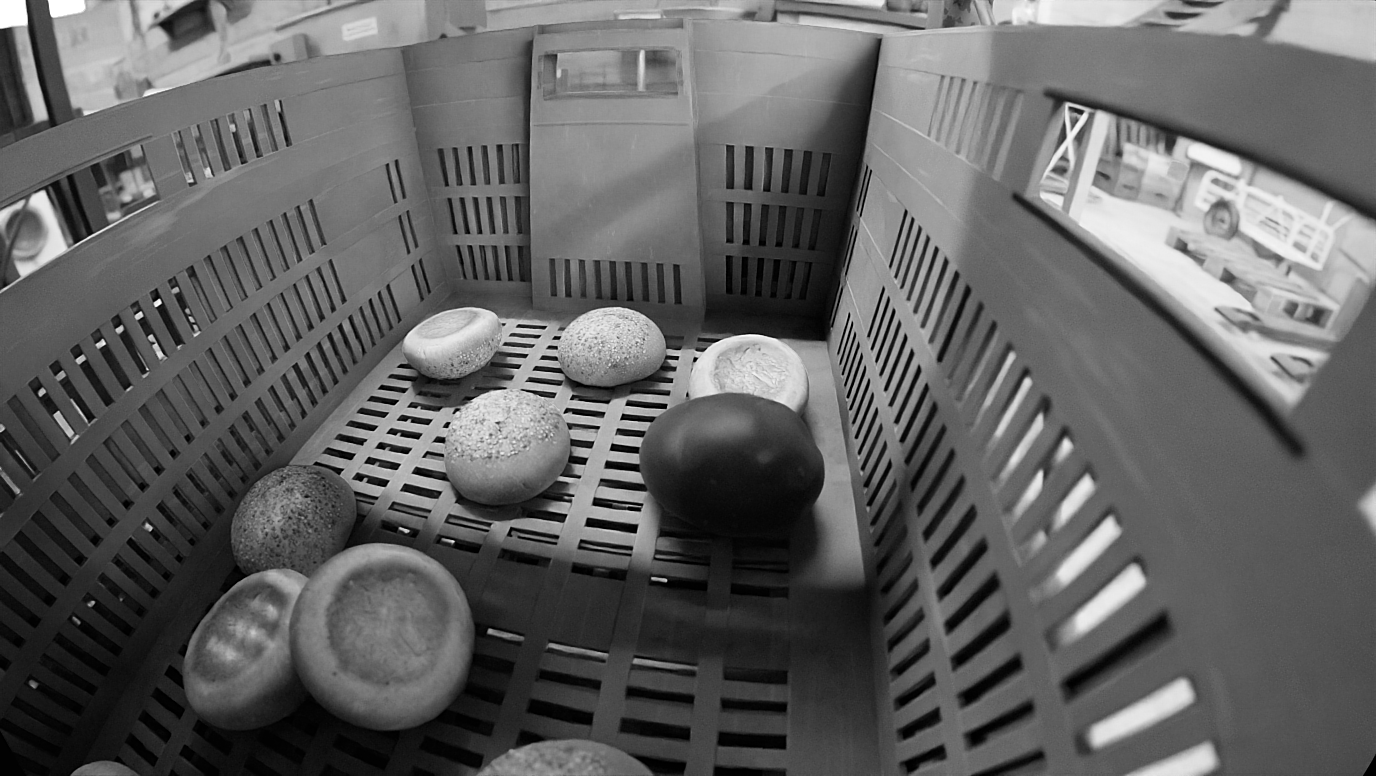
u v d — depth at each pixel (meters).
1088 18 3.250
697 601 0.202
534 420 0.248
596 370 0.309
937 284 0.188
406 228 0.365
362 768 0.126
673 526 0.236
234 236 0.205
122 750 0.092
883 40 0.287
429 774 0.135
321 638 0.125
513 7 1.750
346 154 0.287
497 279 0.427
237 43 1.800
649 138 0.327
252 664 0.119
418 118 0.353
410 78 0.336
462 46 0.321
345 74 0.270
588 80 1.923
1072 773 0.063
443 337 0.297
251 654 0.124
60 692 0.081
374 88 0.303
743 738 0.209
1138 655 0.064
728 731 0.155
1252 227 2.572
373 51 0.293
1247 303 1.731
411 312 0.379
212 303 0.195
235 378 0.211
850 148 0.336
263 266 0.229
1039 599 0.096
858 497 0.243
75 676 0.093
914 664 0.154
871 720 0.155
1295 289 1.658
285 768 0.117
